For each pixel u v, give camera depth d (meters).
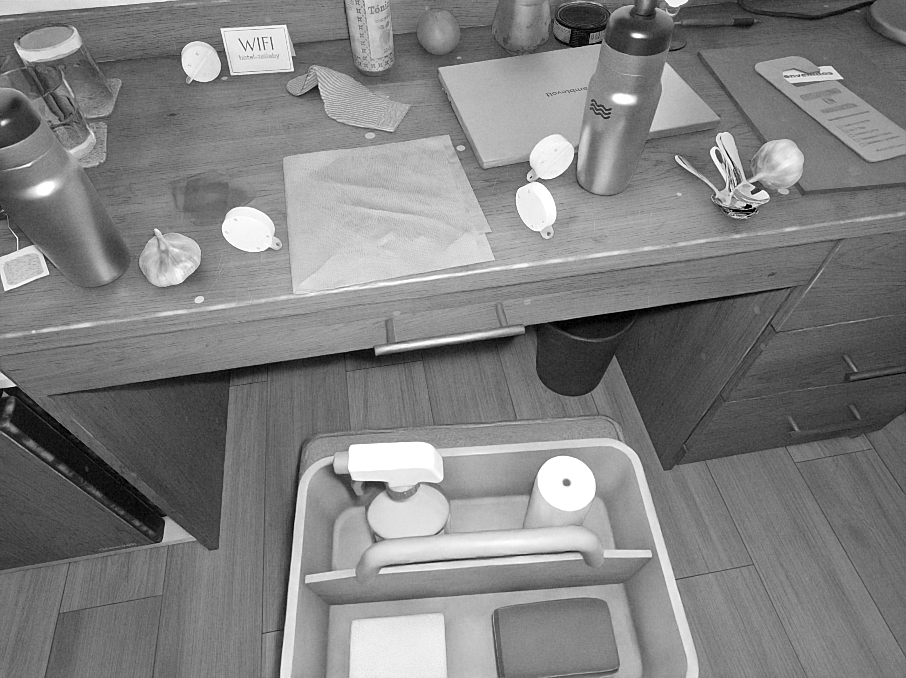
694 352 1.056
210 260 0.603
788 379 0.954
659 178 0.677
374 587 0.599
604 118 0.580
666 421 1.212
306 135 0.735
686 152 0.706
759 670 1.033
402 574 0.566
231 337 0.629
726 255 0.666
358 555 0.683
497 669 0.601
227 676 1.035
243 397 1.385
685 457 1.166
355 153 0.699
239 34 0.800
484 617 0.641
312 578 0.569
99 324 0.556
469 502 0.720
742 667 1.036
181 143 0.728
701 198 0.654
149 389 0.959
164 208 0.653
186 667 1.044
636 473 0.630
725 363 0.960
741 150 0.707
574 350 1.204
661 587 0.571
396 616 0.616
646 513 0.604
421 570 0.561
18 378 0.622
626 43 0.523
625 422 1.334
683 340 1.090
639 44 0.519
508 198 0.658
